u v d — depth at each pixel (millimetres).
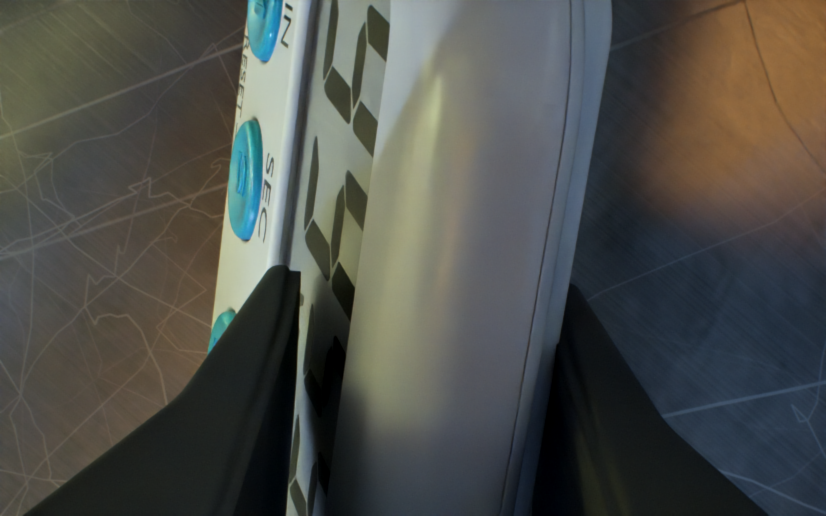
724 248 190
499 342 133
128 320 209
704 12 184
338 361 154
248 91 184
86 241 208
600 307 195
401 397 134
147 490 121
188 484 122
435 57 128
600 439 133
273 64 174
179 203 204
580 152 143
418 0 130
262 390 137
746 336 192
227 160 201
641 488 126
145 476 123
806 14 182
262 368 140
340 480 144
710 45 185
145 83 201
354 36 154
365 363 139
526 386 136
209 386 136
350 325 143
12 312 212
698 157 188
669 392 196
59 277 210
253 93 182
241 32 197
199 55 199
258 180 176
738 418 194
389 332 134
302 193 169
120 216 206
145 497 120
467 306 132
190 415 131
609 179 191
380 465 137
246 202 178
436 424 134
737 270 190
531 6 128
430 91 129
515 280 132
